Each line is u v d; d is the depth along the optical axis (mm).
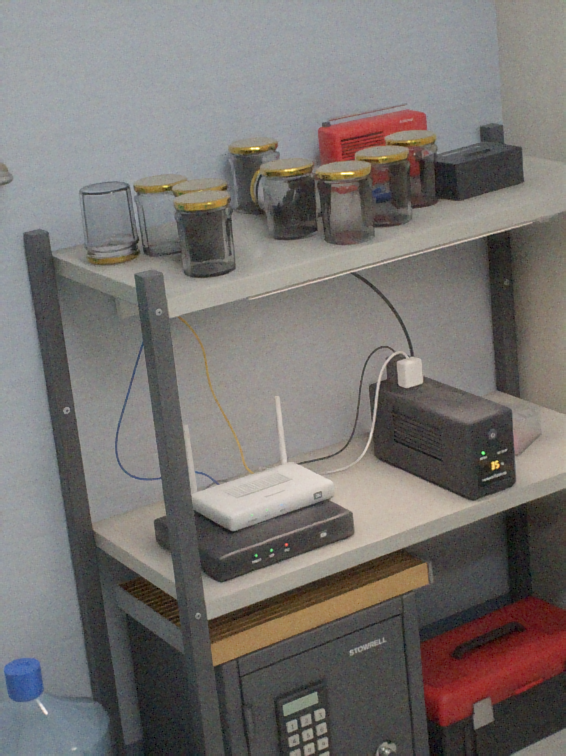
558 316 3304
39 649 3011
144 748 3174
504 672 3191
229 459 3134
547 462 3048
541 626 3331
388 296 3244
